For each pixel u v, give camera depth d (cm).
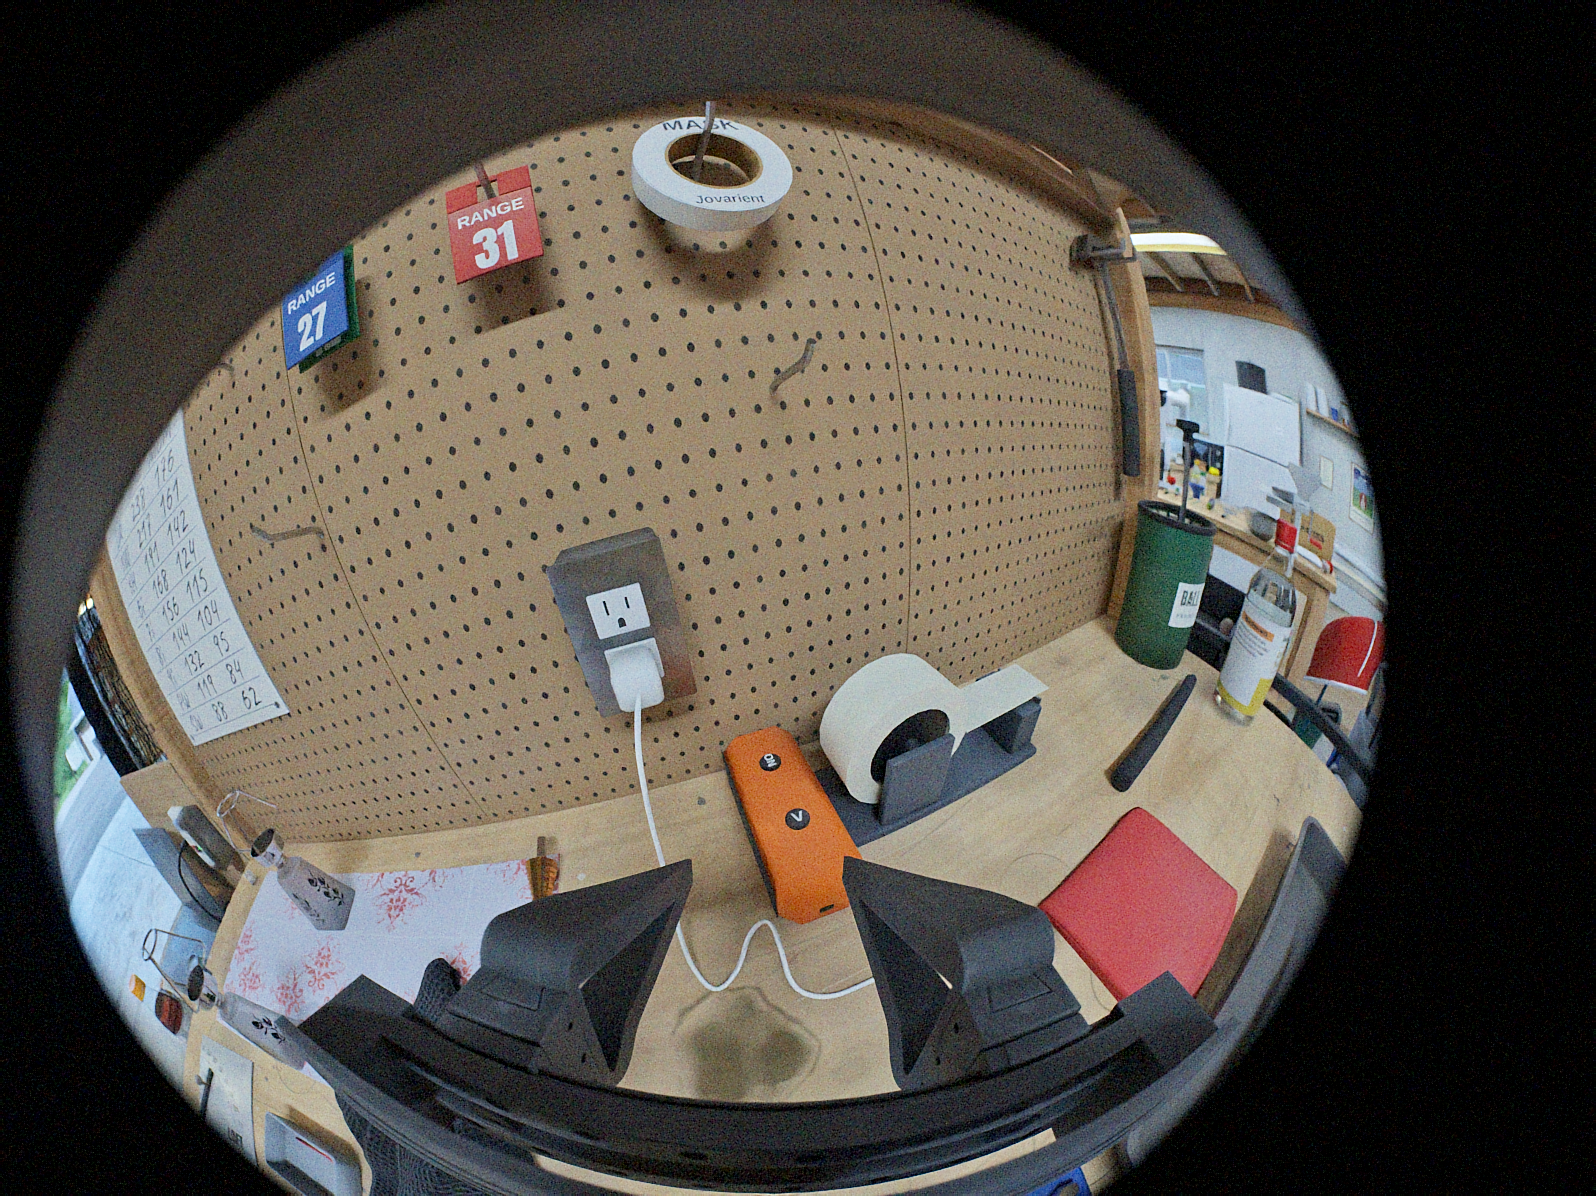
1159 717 25.2
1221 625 38.8
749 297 22.1
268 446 18.3
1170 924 10.5
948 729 28.0
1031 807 26.5
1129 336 24.0
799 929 24.5
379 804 34.4
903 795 27.6
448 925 27.1
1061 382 27.7
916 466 29.7
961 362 26.0
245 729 27.0
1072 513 35.2
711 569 30.5
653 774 38.4
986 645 40.5
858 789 28.3
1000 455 30.4
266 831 22.9
